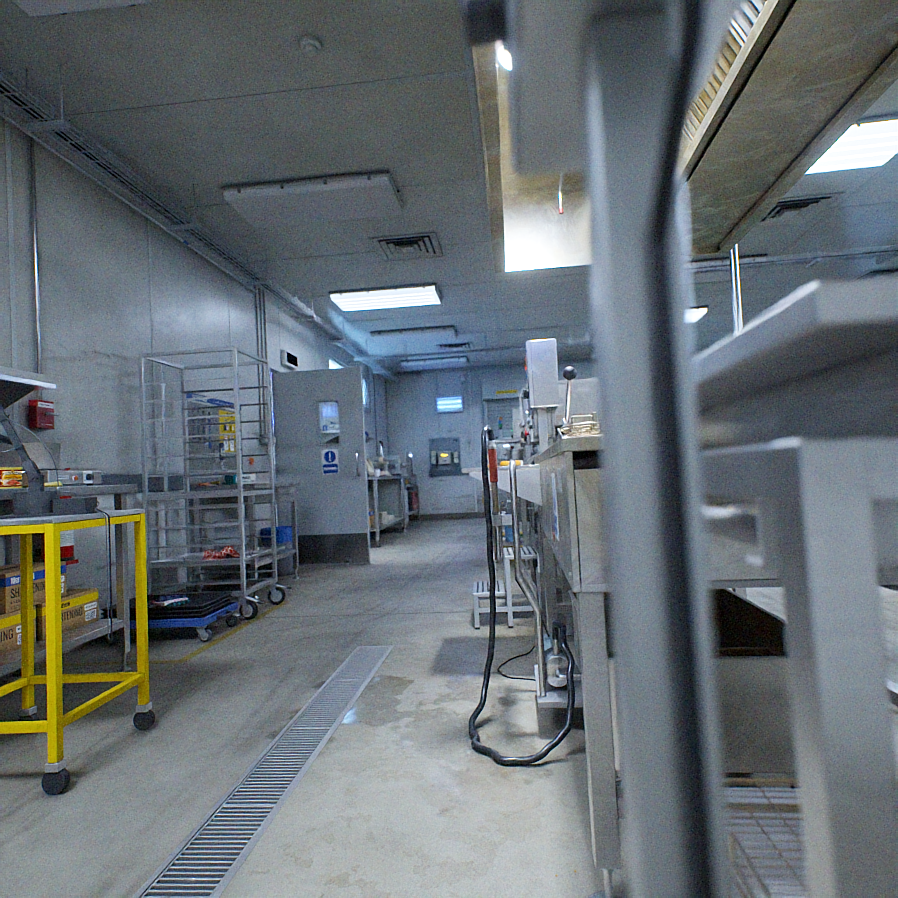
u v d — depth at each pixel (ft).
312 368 25.945
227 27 9.470
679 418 0.898
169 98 11.101
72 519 6.264
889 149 13.770
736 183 8.401
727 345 1.586
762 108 6.660
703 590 0.923
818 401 1.740
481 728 6.862
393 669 9.124
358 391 20.829
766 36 5.546
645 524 0.935
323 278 21.171
